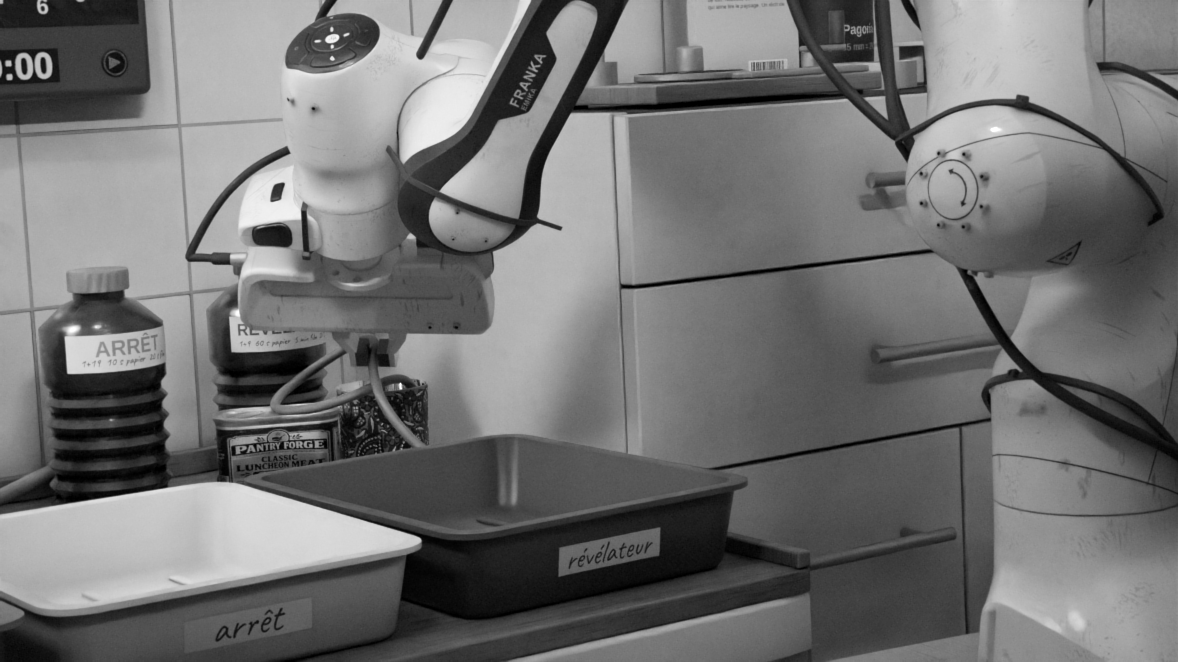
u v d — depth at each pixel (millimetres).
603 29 1561
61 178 2008
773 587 1590
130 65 1984
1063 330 1352
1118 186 1281
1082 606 1315
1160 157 1311
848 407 2000
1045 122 1259
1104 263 1345
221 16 2084
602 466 1739
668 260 1875
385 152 1692
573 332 1931
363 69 1642
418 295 1805
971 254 1274
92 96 1973
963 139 1262
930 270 2044
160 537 1664
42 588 1614
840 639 2014
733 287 1917
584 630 1500
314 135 1668
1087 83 1286
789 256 1949
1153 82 1335
